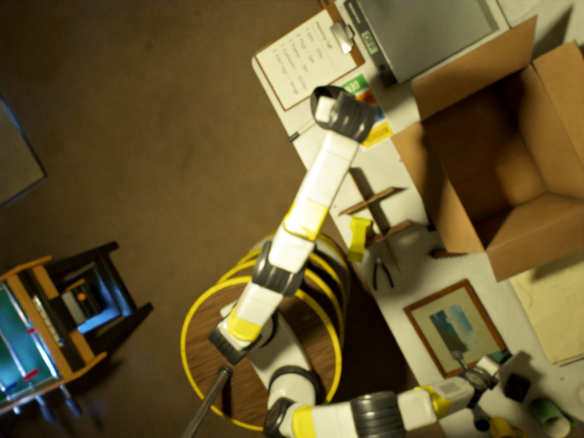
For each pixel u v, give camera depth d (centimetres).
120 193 234.1
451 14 115.4
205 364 138.3
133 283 242.5
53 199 243.9
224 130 215.5
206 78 212.7
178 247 232.5
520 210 118.1
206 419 248.4
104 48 221.2
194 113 217.2
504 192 124.6
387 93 127.0
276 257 77.0
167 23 211.9
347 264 206.7
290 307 128.5
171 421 253.9
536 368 132.0
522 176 122.8
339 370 128.9
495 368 109.3
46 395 270.5
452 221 107.9
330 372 129.6
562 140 98.0
